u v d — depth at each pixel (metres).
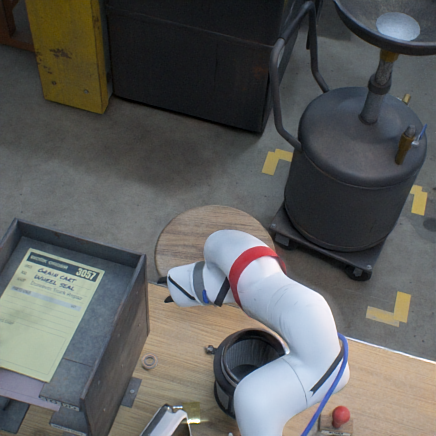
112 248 1.247
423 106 3.282
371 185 2.267
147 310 1.391
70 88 3.011
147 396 1.406
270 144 3.073
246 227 2.014
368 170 2.253
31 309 1.214
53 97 3.085
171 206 2.842
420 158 2.319
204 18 2.627
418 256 2.802
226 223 2.017
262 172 2.979
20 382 1.263
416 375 1.478
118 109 3.117
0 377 1.265
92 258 1.284
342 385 1.035
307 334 0.996
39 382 1.266
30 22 2.775
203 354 1.466
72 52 2.841
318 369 1.009
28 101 3.101
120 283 1.259
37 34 2.816
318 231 2.524
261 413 0.981
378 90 2.180
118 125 3.064
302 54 3.417
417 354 2.558
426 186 3.010
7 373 1.270
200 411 1.397
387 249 2.809
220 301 1.212
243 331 1.329
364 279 2.681
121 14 2.711
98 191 2.855
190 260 1.938
